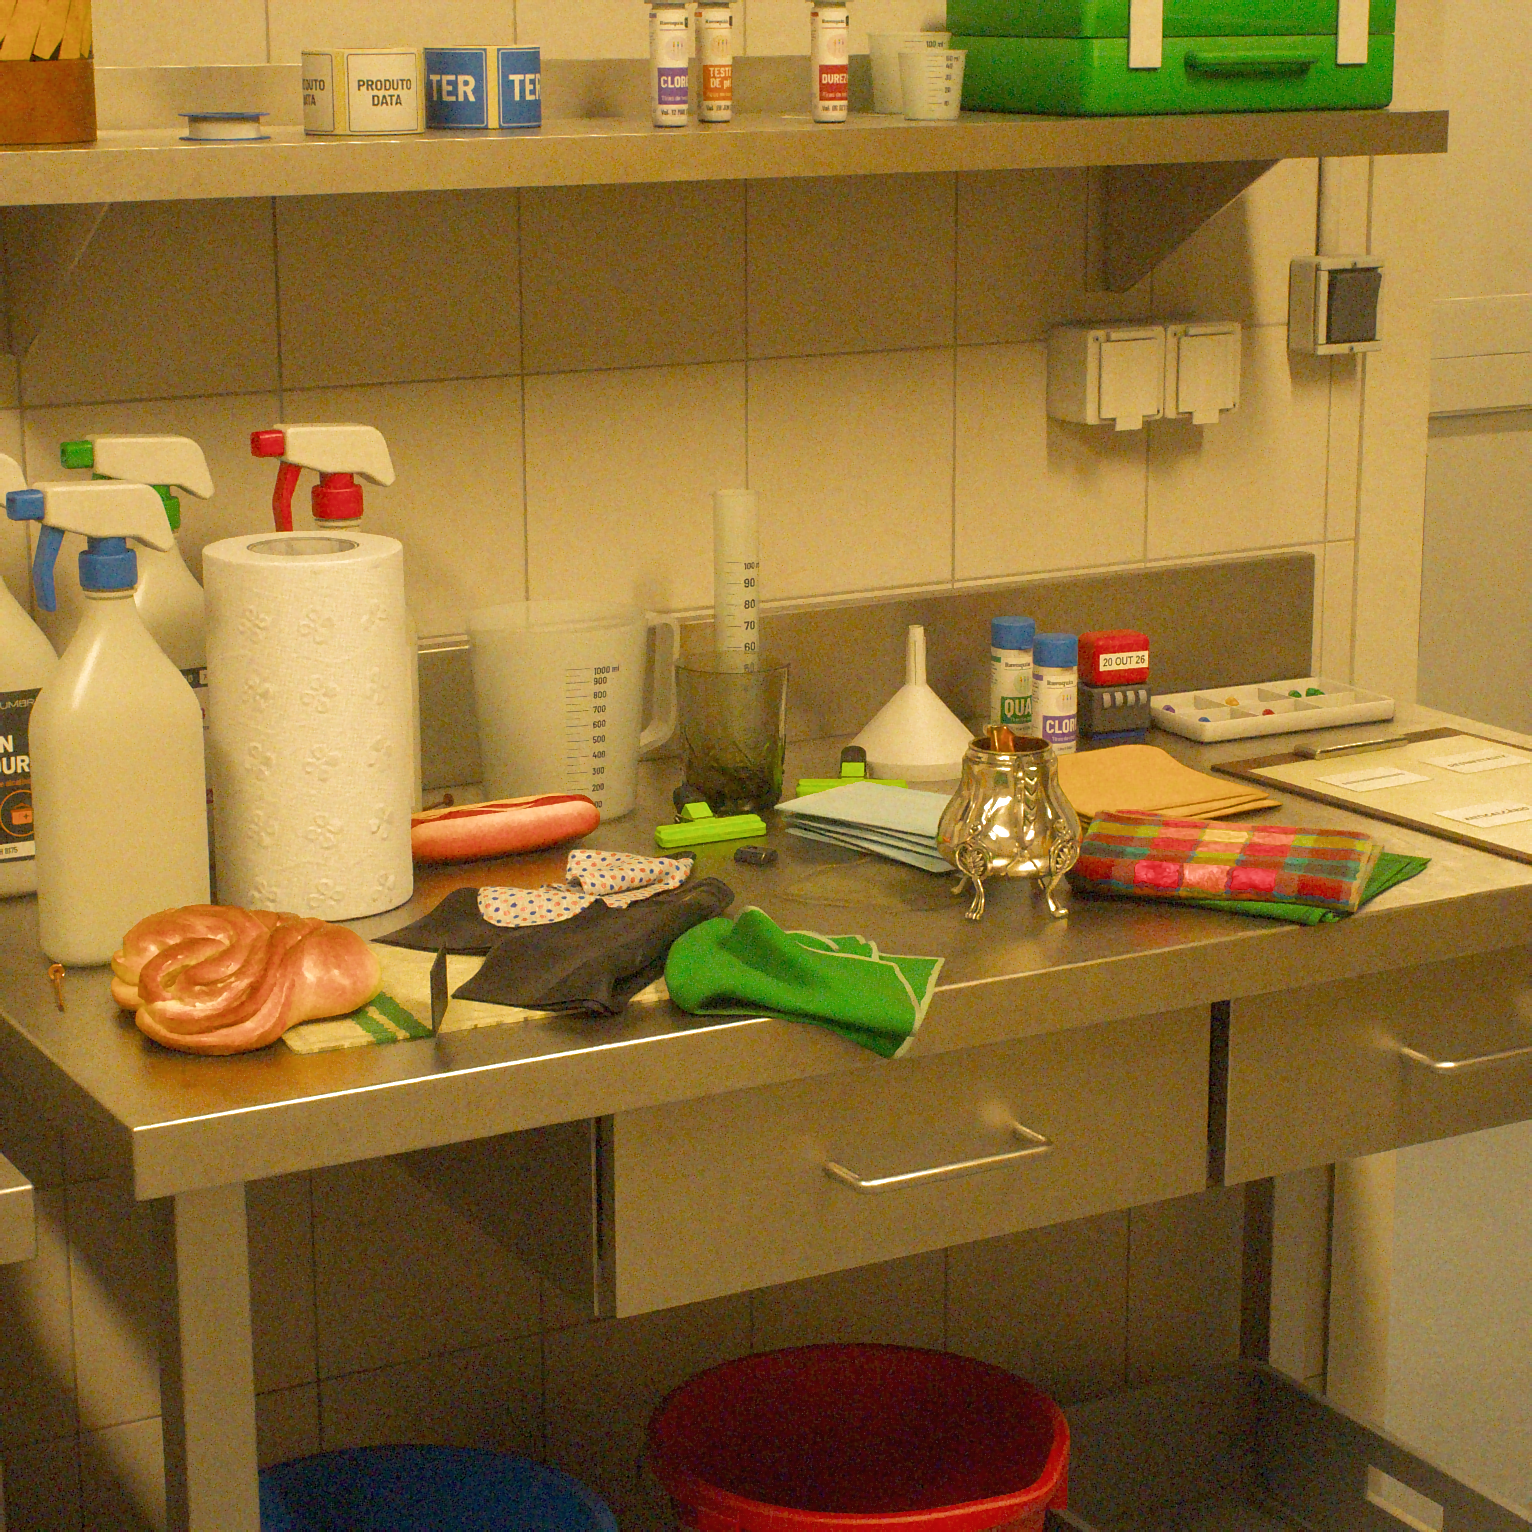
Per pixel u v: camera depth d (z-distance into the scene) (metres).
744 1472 2.349
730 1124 1.857
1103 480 2.593
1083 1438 2.601
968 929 1.985
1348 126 2.327
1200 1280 2.808
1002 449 2.540
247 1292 1.731
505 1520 2.194
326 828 1.992
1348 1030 2.069
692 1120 1.844
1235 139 2.282
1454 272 4.957
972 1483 2.344
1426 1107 2.115
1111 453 2.591
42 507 1.858
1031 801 1.946
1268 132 2.294
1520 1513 2.406
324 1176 2.381
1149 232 2.495
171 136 2.051
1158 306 2.585
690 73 2.342
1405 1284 3.798
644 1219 1.842
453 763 2.342
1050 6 2.286
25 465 2.169
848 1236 1.913
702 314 2.390
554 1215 1.892
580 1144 1.849
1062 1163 1.979
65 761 1.880
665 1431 2.249
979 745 2.027
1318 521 2.706
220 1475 1.745
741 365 2.414
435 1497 2.209
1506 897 2.071
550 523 2.365
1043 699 2.400
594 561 2.388
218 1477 1.744
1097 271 2.547
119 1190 2.305
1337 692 2.600
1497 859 2.138
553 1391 2.514
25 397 2.160
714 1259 1.870
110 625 1.889
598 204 2.332
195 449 2.084
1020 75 2.327
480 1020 1.808
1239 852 2.085
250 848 2.001
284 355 2.241
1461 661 5.119
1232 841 2.111
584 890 2.034
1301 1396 2.618
